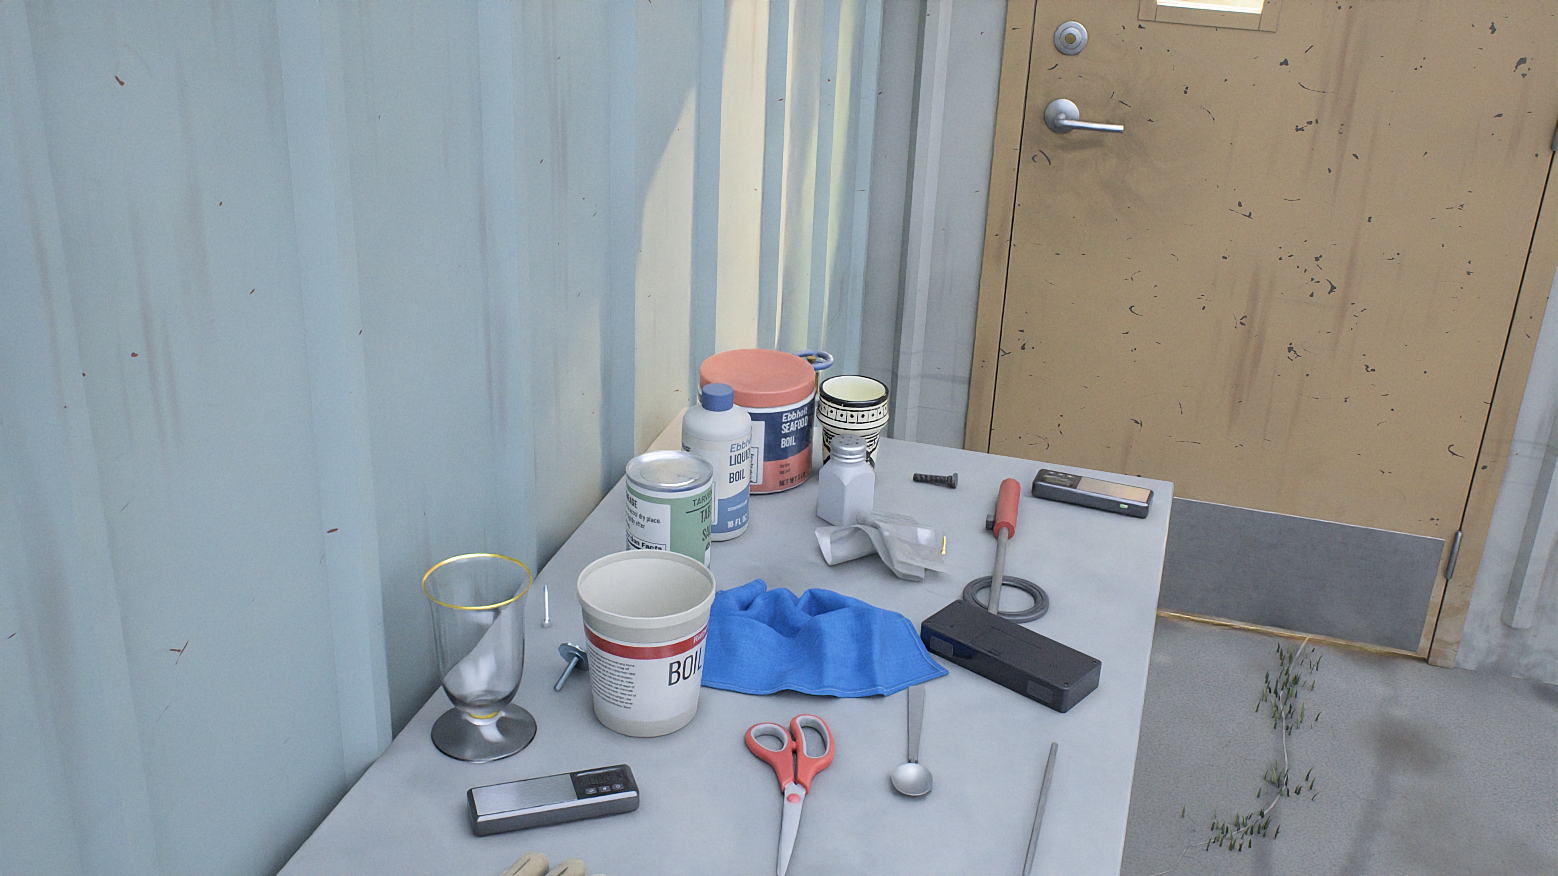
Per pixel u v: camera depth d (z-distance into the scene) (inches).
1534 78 104.82
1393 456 117.44
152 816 42.68
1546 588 118.69
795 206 99.78
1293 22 107.53
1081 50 111.95
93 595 37.50
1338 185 110.91
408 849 49.12
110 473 38.79
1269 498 121.37
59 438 35.57
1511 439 114.58
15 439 35.20
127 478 39.46
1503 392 113.41
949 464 75.63
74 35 35.27
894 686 58.27
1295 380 117.21
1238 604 125.51
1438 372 114.11
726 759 53.94
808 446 72.48
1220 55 109.66
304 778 50.38
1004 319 121.55
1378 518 119.63
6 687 36.36
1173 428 121.27
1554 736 115.16
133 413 39.29
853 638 58.62
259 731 47.32
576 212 65.08
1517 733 115.32
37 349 34.62
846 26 105.63
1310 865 101.06
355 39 46.62
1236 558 124.01
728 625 59.55
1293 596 123.96
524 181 57.56
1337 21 106.75
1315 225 112.41
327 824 50.03
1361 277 112.96
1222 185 113.09
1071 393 122.42
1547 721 116.87
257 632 46.37
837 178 109.88
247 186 42.50
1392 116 108.16
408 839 49.55
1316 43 107.65
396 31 48.84
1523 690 120.52
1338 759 111.52
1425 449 116.57
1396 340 114.03
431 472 55.81
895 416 126.87
